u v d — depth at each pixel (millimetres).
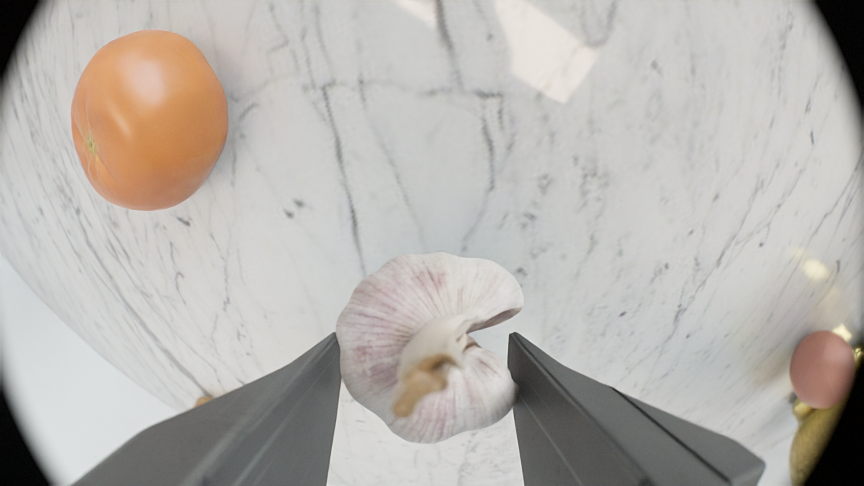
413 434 73
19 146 125
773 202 98
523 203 116
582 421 50
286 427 57
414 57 93
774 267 115
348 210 126
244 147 115
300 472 59
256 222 134
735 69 76
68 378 236
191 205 133
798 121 77
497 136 104
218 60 97
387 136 108
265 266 147
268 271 149
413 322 77
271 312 165
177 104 71
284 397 58
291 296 156
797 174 88
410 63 95
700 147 94
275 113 107
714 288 126
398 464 272
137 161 68
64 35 84
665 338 147
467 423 74
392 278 86
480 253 130
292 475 55
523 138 104
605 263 126
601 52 85
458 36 89
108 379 279
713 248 115
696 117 89
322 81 100
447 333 57
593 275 130
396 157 112
